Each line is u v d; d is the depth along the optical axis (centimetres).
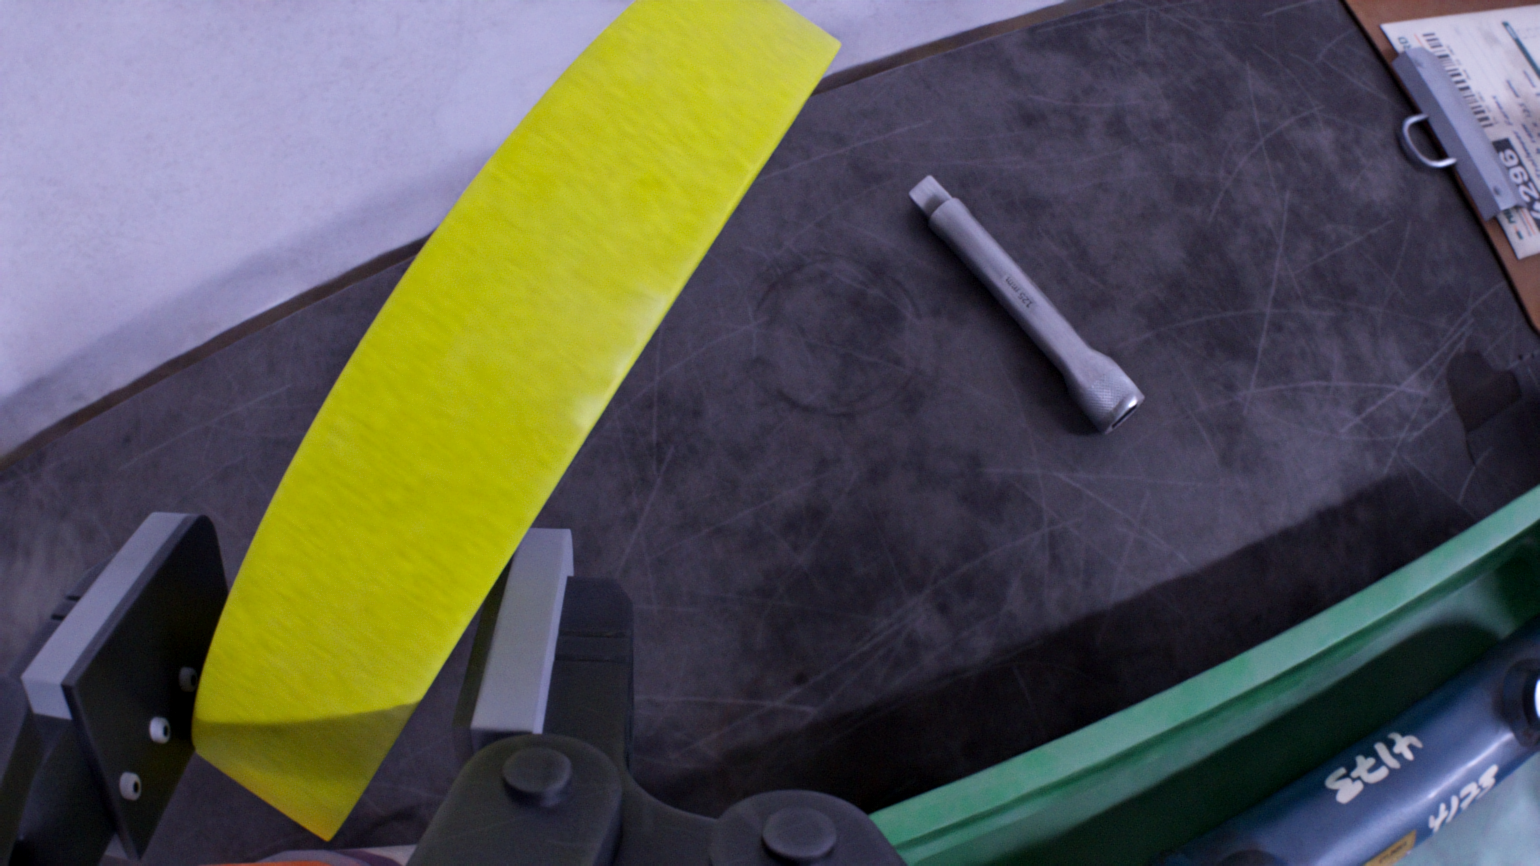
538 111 8.5
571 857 6.7
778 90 9.9
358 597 8.2
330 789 9.3
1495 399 40.4
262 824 36.6
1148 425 40.8
